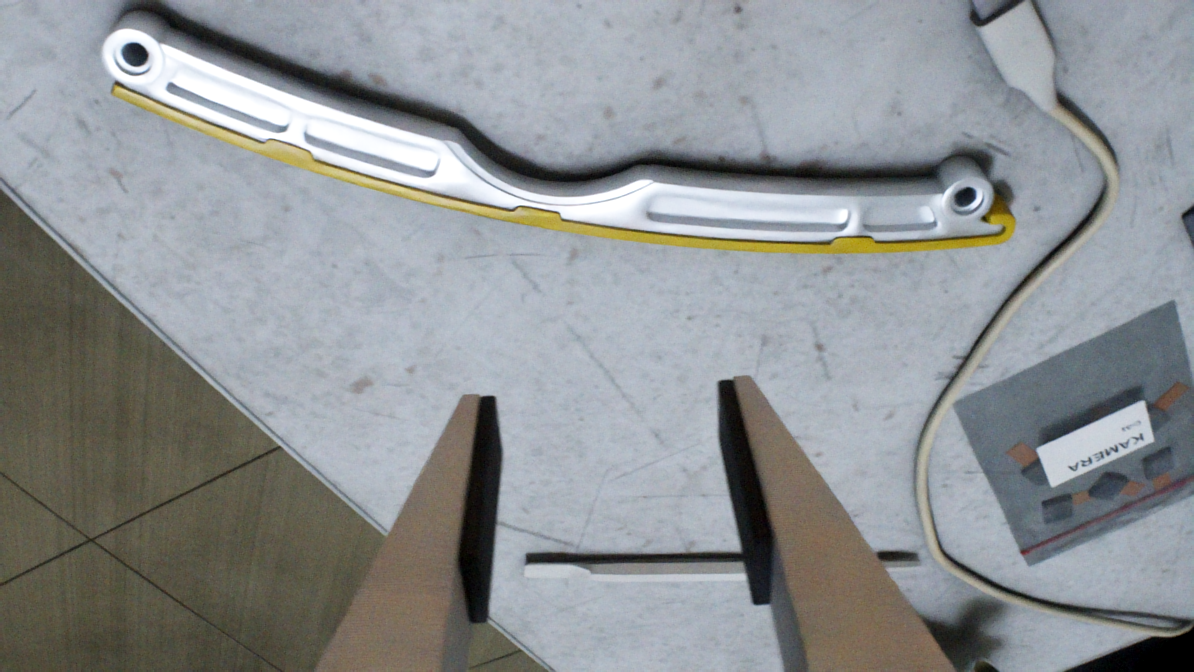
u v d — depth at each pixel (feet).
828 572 0.328
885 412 0.960
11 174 0.726
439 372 0.889
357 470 0.966
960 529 1.093
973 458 1.015
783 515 0.355
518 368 0.892
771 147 0.761
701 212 0.772
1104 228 0.829
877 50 0.711
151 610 5.287
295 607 5.313
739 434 0.404
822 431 0.971
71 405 4.254
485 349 0.875
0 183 0.730
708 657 1.227
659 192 0.747
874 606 0.312
